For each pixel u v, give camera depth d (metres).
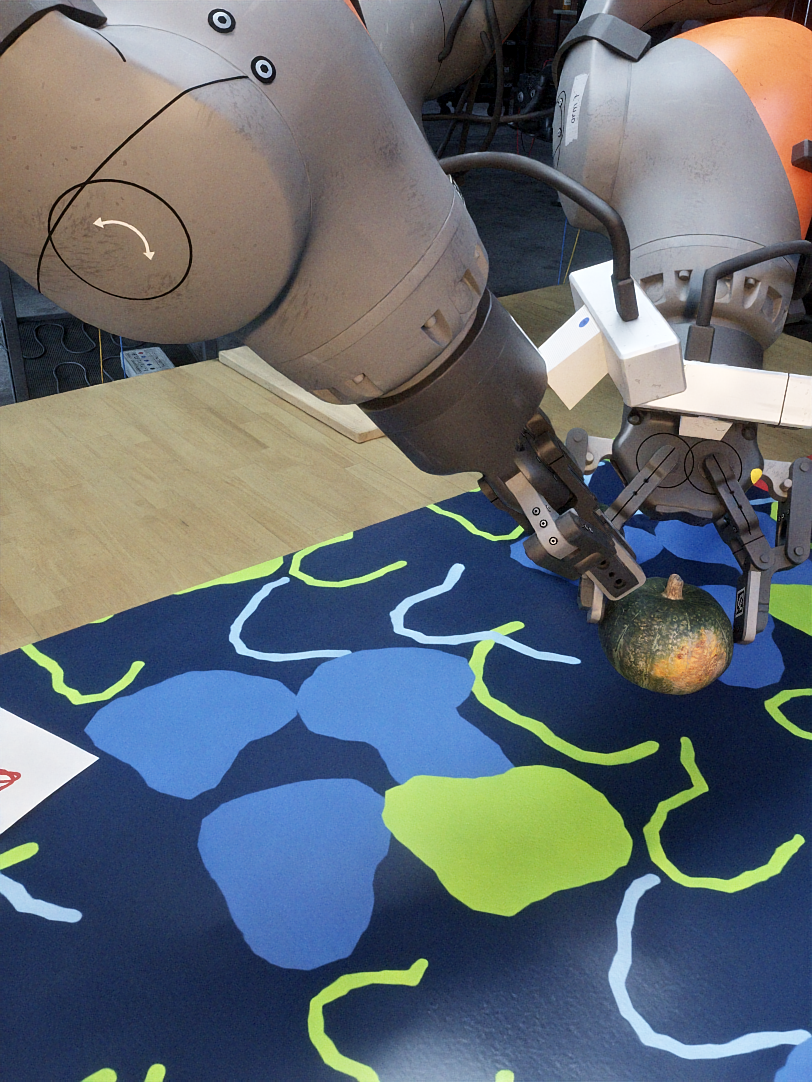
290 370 0.387
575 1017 0.442
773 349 1.255
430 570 0.769
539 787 0.569
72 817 0.537
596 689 0.648
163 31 0.280
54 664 0.653
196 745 0.590
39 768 0.568
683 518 0.549
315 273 0.343
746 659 0.680
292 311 0.355
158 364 2.570
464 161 0.416
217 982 0.452
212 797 0.554
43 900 0.488
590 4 0.580
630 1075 0.418
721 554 0.803
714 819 0.550
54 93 0.265
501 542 0.809
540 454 0.439
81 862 0.510
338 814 0.546
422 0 0.865
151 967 0.458
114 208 0.284
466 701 0.634
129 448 0.945
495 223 5.136
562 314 1.351
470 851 0.526
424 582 0.754
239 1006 0.442
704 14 0.630
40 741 0.588
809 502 0.531
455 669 0.662
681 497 0.537
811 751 0.600
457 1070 0.419
